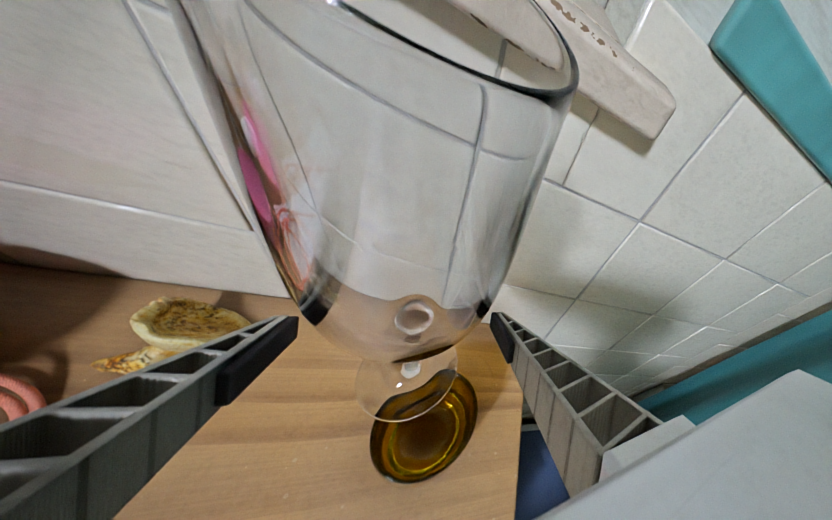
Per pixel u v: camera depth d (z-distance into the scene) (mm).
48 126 135
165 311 194
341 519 209
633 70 135
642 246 281
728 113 183
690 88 165
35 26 110
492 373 329
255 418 212
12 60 116
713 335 542
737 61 152
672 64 154
